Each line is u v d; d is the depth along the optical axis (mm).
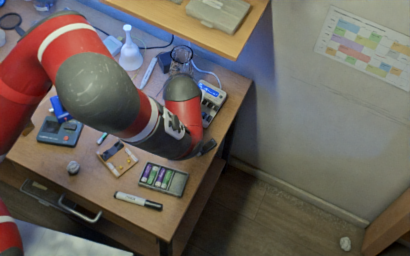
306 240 1968
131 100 754
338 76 1403
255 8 1247
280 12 1310
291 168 1941
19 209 1874
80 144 1331
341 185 1869
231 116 1463
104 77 718
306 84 1495
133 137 817
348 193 1892
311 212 2047
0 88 804
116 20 1638
